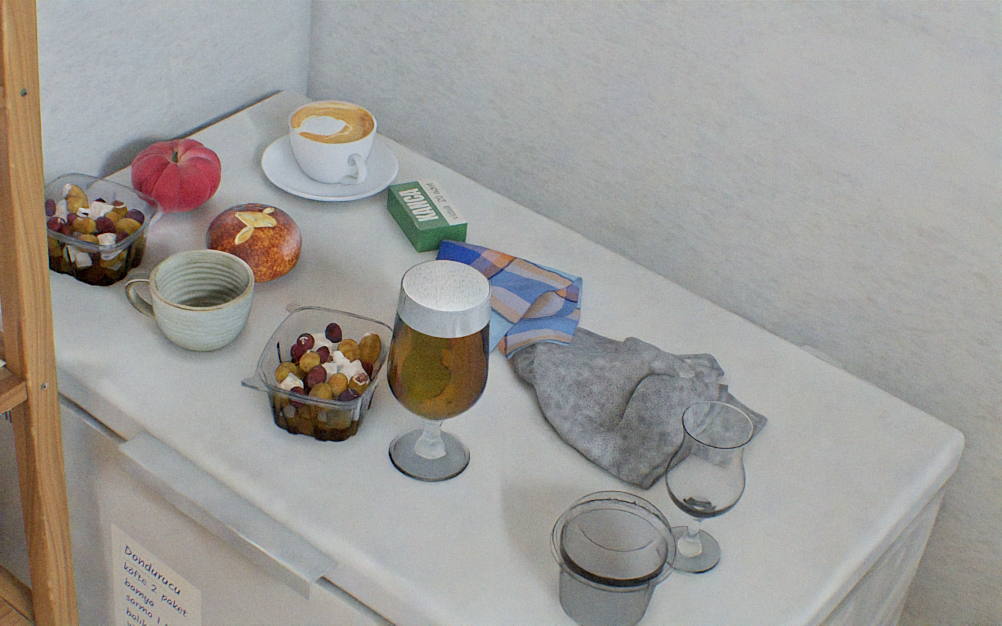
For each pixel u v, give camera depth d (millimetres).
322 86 2103
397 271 1736
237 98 2020
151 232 1749
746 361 1672
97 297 1650
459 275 1406
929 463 1573
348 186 1845
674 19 1723
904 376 1734
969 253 1620
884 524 1501
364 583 1407
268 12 1993
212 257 1620
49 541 1581
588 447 1519
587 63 1821
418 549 1416
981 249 1609
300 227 1783
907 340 1712
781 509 1501
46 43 1718
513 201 1868
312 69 2101
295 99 2000
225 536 1449
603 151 1861
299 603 1493
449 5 1910
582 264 1780
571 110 1865
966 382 1687
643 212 1863
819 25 1616
